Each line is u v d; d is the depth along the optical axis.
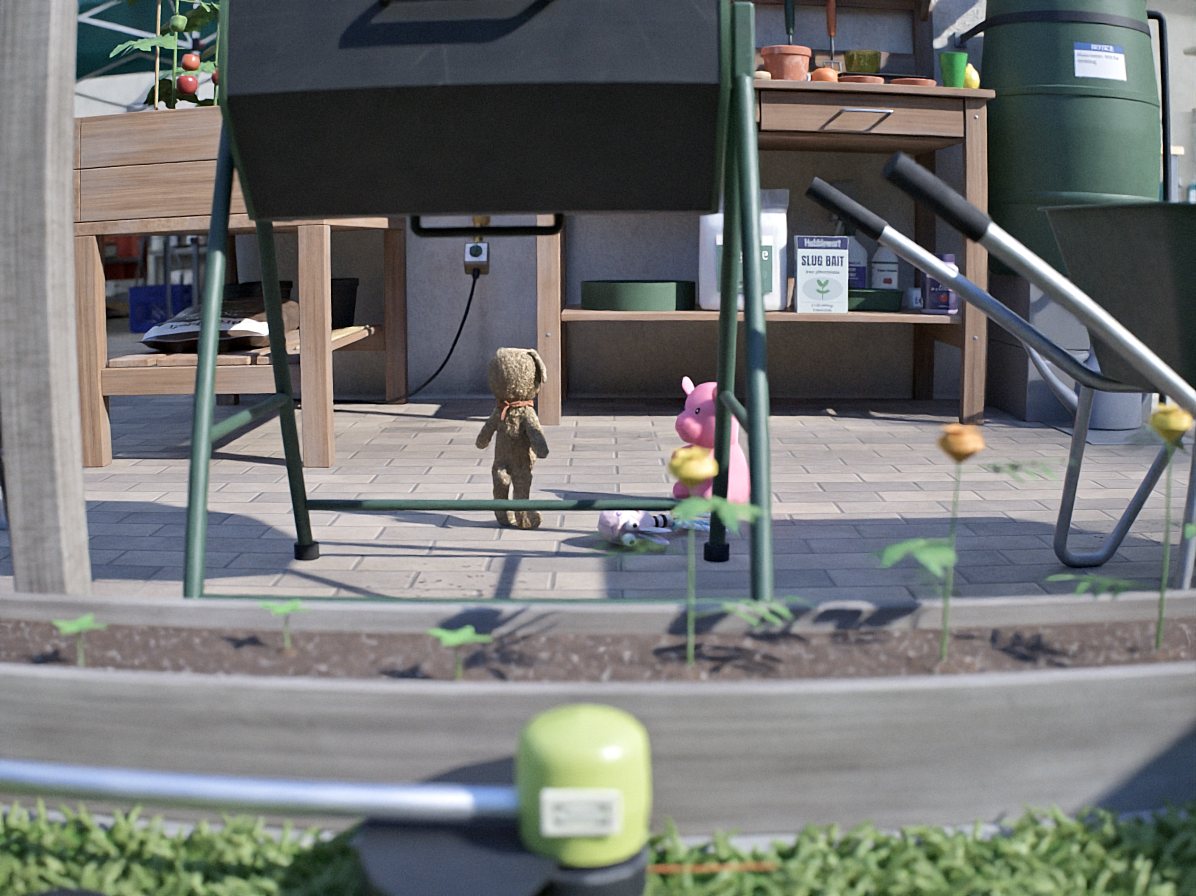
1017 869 0.925
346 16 1.321
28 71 1.202
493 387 2.133
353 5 1.319
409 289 3.931
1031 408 3.452
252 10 1.319
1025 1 3.309
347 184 1.448
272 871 0.918
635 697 1.000
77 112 10.604
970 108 3.252
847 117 3.263
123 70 9.672
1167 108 3.424
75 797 0.849
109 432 2.799
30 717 1.007
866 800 1.015
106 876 0.884
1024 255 1.319
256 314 3.044
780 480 2.602
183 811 1.019
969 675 1.016
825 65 3.778
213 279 1.452
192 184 2.663
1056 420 3.457
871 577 1.839
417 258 3.917
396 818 0.849
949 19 3.793
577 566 1.919
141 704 1.004
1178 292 1.396
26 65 1.201
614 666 1.134
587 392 3.980
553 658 1.159
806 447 3.019
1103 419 3.253
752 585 1.382
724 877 0.933
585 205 1.480
